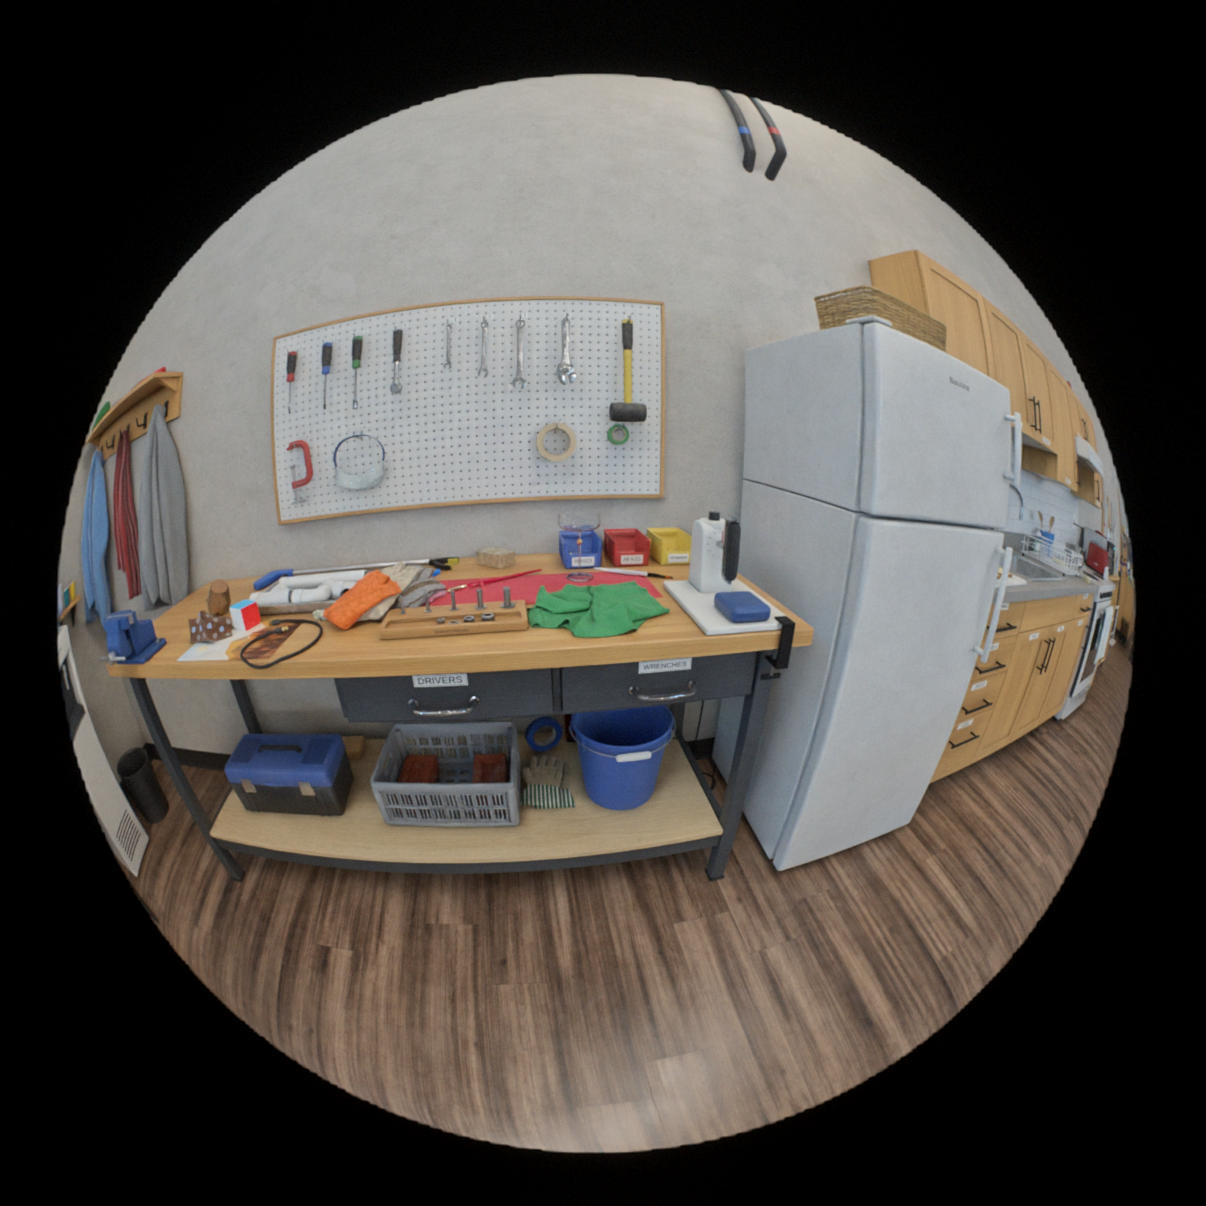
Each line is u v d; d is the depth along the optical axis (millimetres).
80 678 898
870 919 1029
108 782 799
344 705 896
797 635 922
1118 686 1718
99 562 979
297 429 1167
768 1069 621
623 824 1238
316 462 1219
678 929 1121
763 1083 574
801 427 1059
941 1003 580
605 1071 685
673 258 1172
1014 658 1294
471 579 1218
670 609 1023
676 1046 750
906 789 1230
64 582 736
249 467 1192
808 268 1216
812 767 1103
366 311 1093
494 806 1185
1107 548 1596
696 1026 805
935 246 1153
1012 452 1601
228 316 953
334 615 895
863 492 862
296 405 1138
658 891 1262
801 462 1086
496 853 1124
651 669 957
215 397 1064
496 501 1363
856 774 1130
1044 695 1508
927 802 1457
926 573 923
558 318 1189
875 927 994
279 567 1334
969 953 723
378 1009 781
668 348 1291
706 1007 860
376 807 1240
